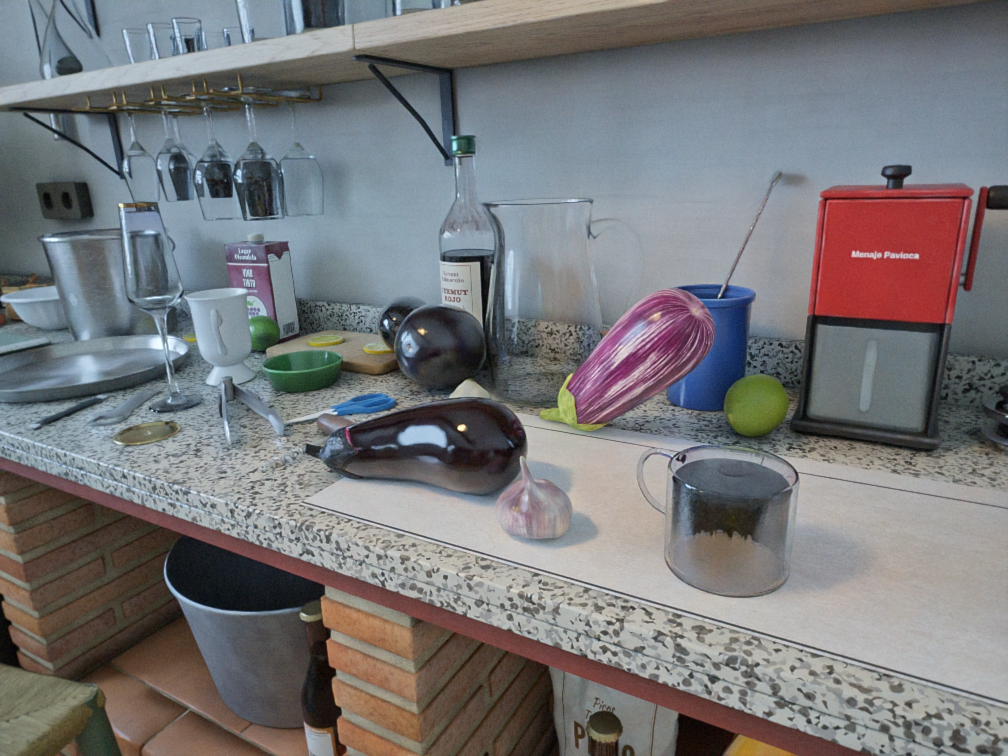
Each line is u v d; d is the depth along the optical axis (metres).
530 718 0.796
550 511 0.495
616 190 0.906
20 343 1.182
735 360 0.755
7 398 0.891
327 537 0.544
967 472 0.602
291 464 0.674
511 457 0.551
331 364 0.899
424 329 0.817
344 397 0.869
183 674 1.005
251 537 0.598
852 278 0.634
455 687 0.624
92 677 1.006
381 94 1.048
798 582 0.452
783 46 0.764
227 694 0.904
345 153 1.115
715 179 0.839
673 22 0.704
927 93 0.711
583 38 0.774
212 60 0.907
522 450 0.560
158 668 1.019
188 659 1.036
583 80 0.886
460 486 0.561
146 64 0.973
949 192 0.579
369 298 1.177
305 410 0.826
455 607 0.493
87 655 1.012
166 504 0.655
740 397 0.671
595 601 0.445
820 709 0.371
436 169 1.036
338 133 1.110
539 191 0.962
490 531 0.531
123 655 1.050
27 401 0.894
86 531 0.992
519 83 0.931
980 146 0.701
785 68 0.769
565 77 0.897
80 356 1.118
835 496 0.564
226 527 0.614
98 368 1.042
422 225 1.078
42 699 0.743
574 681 0.697
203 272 1.381
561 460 0.653
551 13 0.665
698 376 0.760
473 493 0.570
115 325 1.189
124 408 0.852
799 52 0.758
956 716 0.343
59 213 1.524
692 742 0.853
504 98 0.948
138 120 1.349
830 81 0.751
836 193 0.621
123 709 0.943
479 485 0.555
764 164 0.807
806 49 0.753
